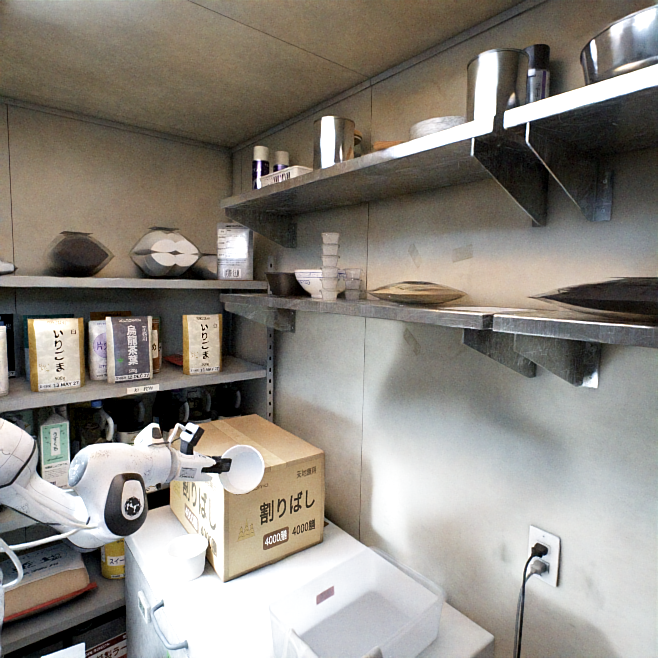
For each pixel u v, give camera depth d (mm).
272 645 1002
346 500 1603
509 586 1109
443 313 866
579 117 695
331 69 1359
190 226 2100
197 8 1068
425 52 1237
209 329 1787
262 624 1063
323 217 1643
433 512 1290
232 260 1834
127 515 800
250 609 1111
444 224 1220
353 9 1059
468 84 888
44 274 1749
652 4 831
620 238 887
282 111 1702
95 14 1102
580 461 964
